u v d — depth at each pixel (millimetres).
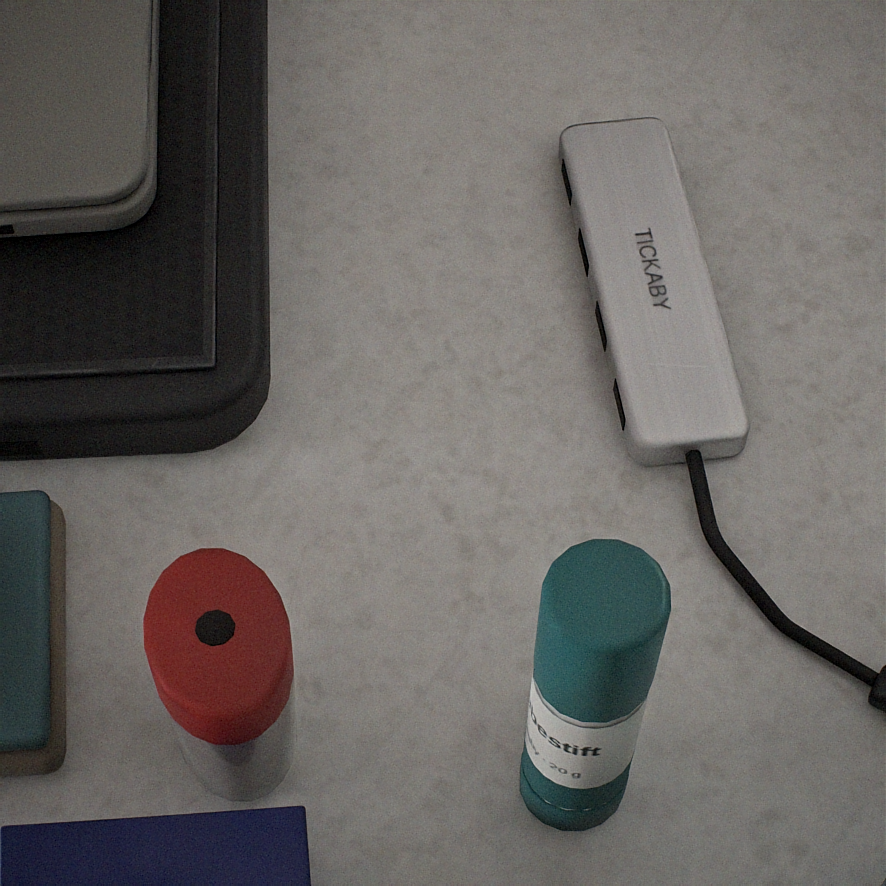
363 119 535
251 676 386
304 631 452
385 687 445
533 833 427
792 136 534
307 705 442
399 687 445
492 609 456
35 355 461
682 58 549
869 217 519
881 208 521
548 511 470
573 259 510
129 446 466
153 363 460
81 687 444
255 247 482
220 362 463
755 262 511
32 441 461
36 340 463
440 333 497
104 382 460
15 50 491
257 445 479
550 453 479
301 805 416
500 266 509
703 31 555
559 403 486
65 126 477
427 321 499
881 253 513
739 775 434
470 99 539
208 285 472
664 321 487
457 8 558
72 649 449
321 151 529
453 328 498
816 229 517
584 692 362
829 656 446
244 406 466
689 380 477
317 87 541
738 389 477
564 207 519
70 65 488
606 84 543
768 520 469
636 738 398
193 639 390
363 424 482
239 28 521
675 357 481
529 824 428
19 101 482
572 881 421
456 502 471
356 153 529
